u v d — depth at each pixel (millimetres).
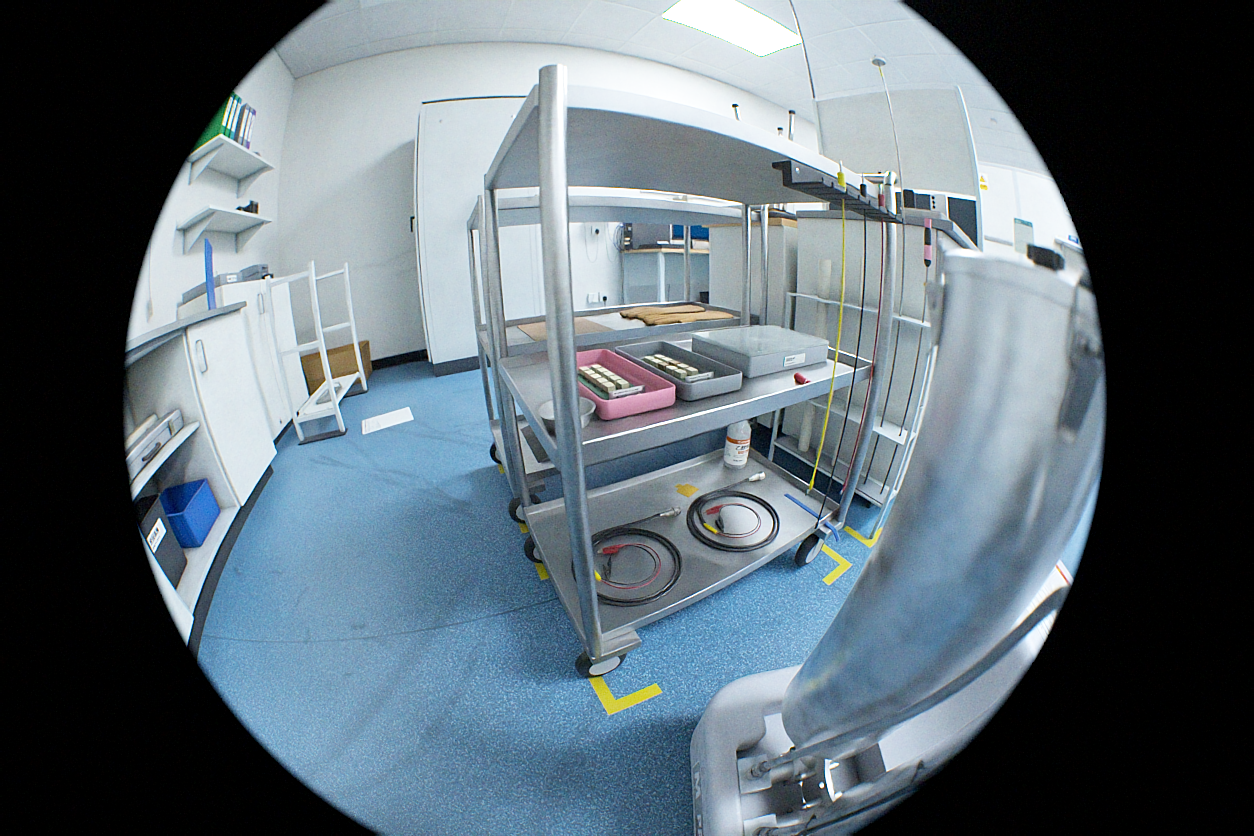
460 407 1842
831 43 1614
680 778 352
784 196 630
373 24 1110
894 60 1420
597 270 3285
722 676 547
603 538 743
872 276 811
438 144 1793
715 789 236
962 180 832
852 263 862
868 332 872
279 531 834
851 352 944
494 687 529
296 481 1127
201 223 700
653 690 534
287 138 1523
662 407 494
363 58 1519
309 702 356
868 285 832
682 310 1265
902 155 1074
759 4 1364
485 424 1643
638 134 331
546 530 775
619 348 705
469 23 1593
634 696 524
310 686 396
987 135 1634
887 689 140
